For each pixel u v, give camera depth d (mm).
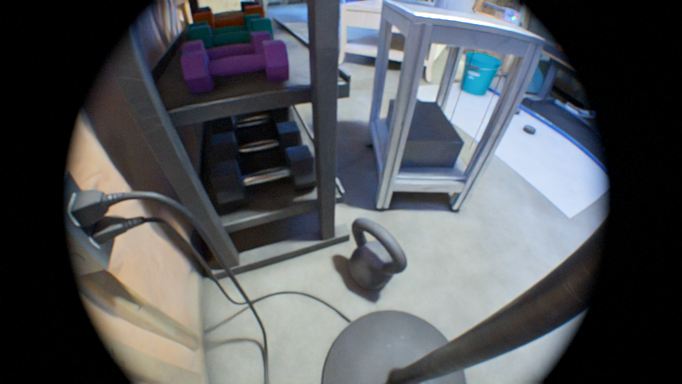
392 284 654
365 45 1928
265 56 386
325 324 579
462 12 535
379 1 1973
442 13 463
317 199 614
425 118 804
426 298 627
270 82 427
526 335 141
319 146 461
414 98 540
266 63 391
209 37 493
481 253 724
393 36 2259
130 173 408
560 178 994
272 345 541
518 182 967
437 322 582
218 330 558
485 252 726
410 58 476
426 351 512
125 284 349
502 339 160
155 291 415
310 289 641
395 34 2343
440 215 831
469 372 498
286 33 756
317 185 567
